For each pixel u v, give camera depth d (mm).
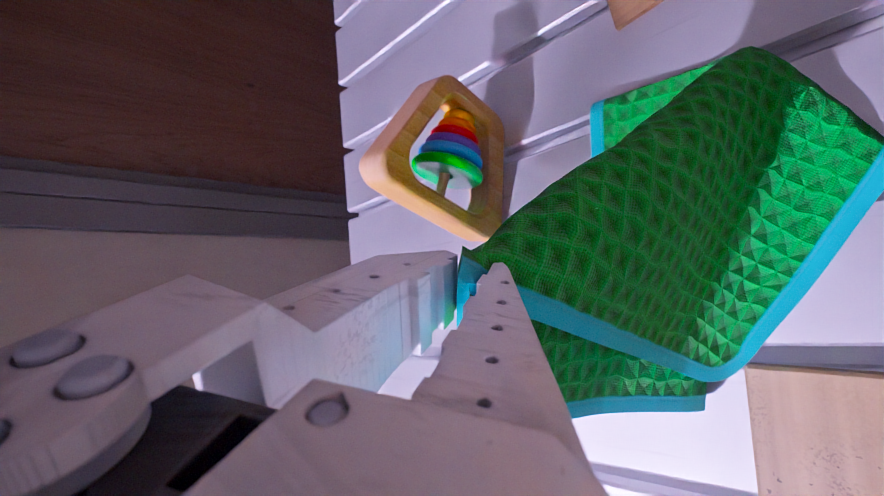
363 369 86
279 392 66
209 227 560
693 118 156
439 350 348
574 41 257
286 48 738
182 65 626
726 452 201
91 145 544
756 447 185
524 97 281
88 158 541
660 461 220
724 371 190
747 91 169
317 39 781
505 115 291
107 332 55
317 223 661
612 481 240
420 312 98
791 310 183
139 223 511
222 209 574
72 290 473
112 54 572
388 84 380
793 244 180
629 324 147
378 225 387
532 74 277
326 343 75
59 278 468
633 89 226
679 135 151
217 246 575
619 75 238
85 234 487
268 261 616
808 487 174
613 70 240
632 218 136
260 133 688
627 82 235
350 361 82
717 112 160
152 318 57
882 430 160
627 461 231
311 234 652
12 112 501
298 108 738
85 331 55
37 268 457
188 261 550
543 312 120
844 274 174
